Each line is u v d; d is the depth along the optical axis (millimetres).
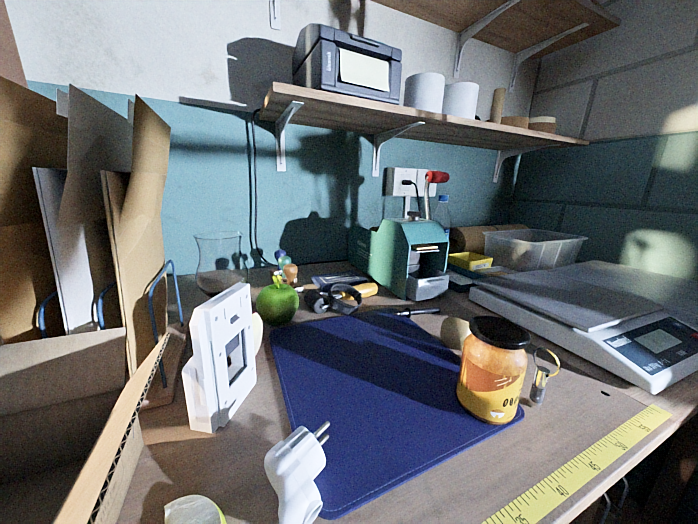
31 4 468
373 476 220
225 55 596
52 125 250
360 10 690
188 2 550
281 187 718
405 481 218
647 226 769
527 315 450
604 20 743
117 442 135
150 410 278
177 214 634
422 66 801
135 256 256
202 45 576
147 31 535
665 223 738
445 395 307
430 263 612
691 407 310
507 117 774
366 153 797
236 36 596
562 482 224
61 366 212
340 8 669
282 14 622
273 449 204
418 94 645
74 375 213
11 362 203
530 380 342
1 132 196
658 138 738
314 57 489
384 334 428
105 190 219
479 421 275
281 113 584
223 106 618
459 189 988
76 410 212
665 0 710
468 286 616
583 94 880
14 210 217
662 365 345
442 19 758
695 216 690
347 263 810
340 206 805
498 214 1114
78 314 239
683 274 716
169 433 254
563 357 392
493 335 253
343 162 774
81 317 243
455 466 233
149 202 282
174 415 273
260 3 599
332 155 755
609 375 357
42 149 240
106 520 175
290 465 193
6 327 217
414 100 653
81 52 506
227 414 265
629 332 395
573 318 402
